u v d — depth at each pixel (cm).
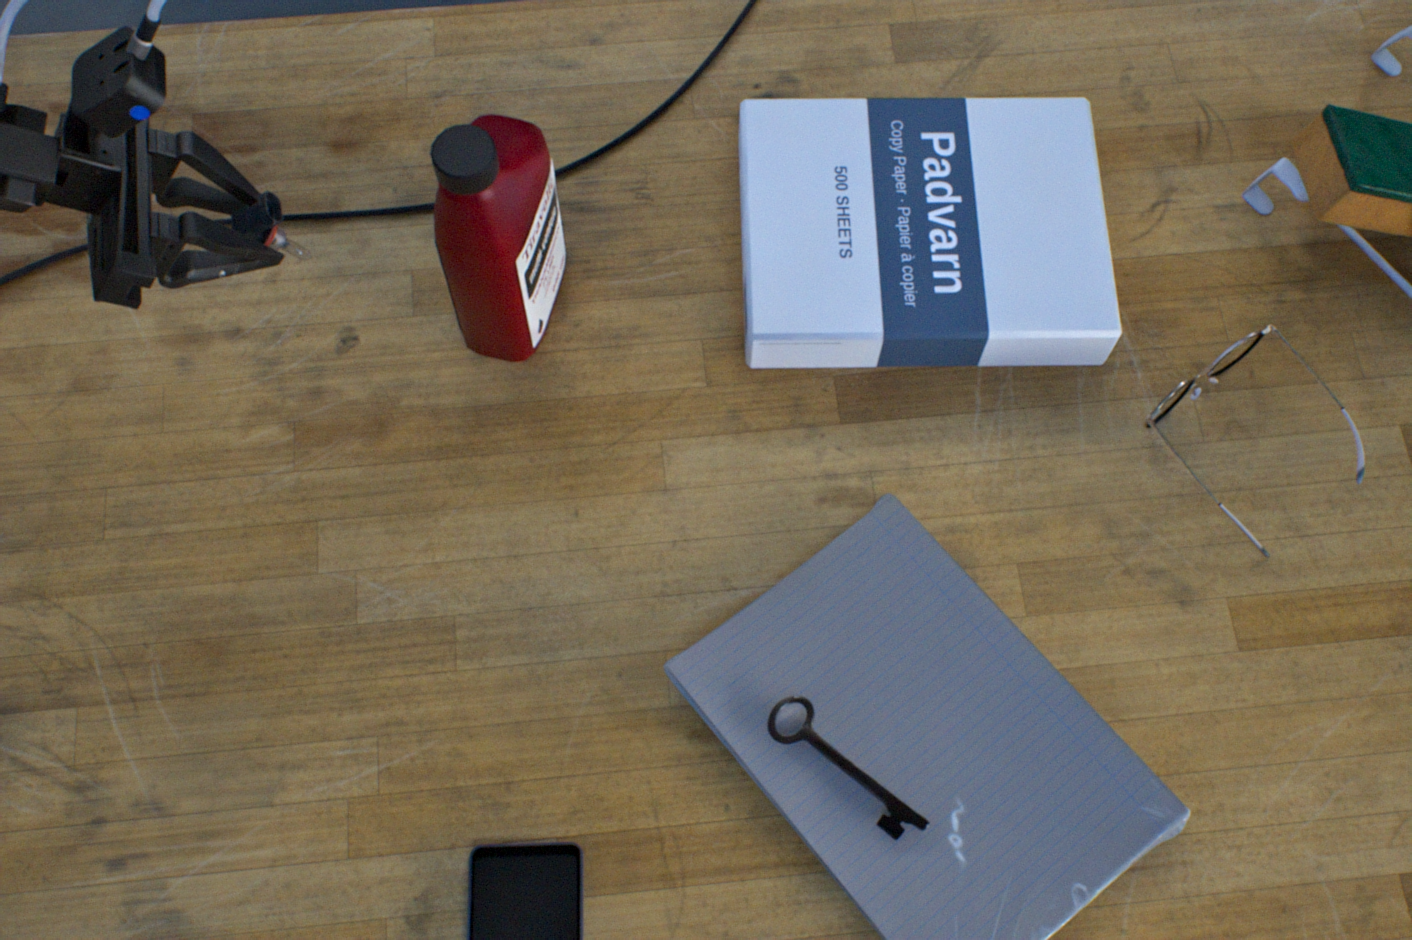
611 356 113.7
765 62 124.4
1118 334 109.8
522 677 104.0
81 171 86.6
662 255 117.1
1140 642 106.0
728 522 108.7
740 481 110.0
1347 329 116.0
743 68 124.1
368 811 100.3
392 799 100.6
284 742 101.9
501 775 101.4
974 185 114.1
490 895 97.5
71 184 87.3
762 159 114.5
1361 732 103.9
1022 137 115.8
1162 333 115.5
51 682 103.1
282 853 99.1
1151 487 110.6
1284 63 125.6
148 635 104.6
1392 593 107.8
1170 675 105.1
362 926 97.5
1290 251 118.6
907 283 110.7
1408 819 101.7
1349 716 104.3
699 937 97.7
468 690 103.6
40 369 112.2
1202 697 104.6
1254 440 112.2
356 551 107.3
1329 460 111.7
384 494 109.0
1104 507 109.9
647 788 101.3
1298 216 119.8
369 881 98.5
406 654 104.5
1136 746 103.1
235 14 223.7
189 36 124.1
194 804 100.2
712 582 107.0
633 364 113.4
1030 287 110.8
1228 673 105.3
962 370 113.9
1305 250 118.6
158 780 100.7
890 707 102.7
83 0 224.0
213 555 106.9
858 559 106.8
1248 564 108.4
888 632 104.8
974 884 98.3
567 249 117.1
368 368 112.8
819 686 103.0
